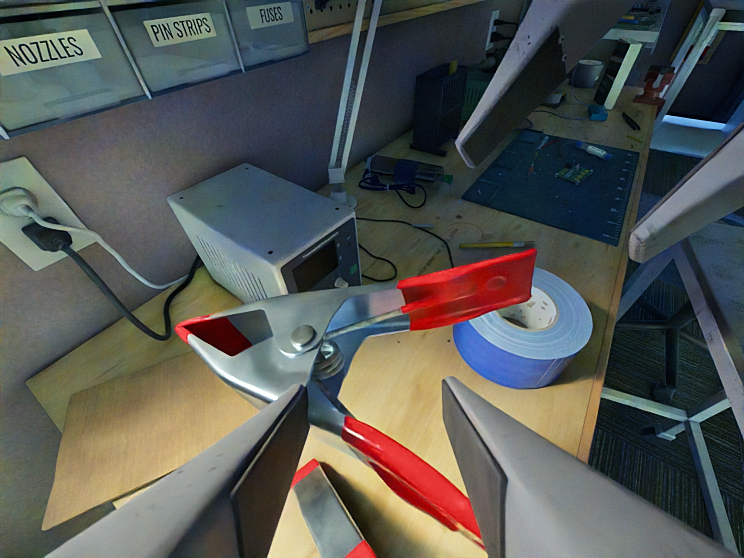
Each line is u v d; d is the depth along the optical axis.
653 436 0.985
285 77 0.548
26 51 0.209
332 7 0.543
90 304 0.436
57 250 0.354
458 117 0.850
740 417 0.351
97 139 0.374
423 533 0.284
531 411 0.358
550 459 0.056
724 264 0.473
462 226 0.605
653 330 1.219
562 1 0.113
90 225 0.401
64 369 0.407
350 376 0.393
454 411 0.086
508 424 0.069
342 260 0.393
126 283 0.464
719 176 0.073
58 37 0.218
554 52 0.120
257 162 0.568
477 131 0.126
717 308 0.421
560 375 0.388
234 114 0.499
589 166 0.757
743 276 0.455
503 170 0.751
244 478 0.057
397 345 0.423
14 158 0.323
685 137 2.103
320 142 0.678
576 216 0.615
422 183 0.662
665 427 0.950
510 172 0.732
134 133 0.401
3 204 0.315
